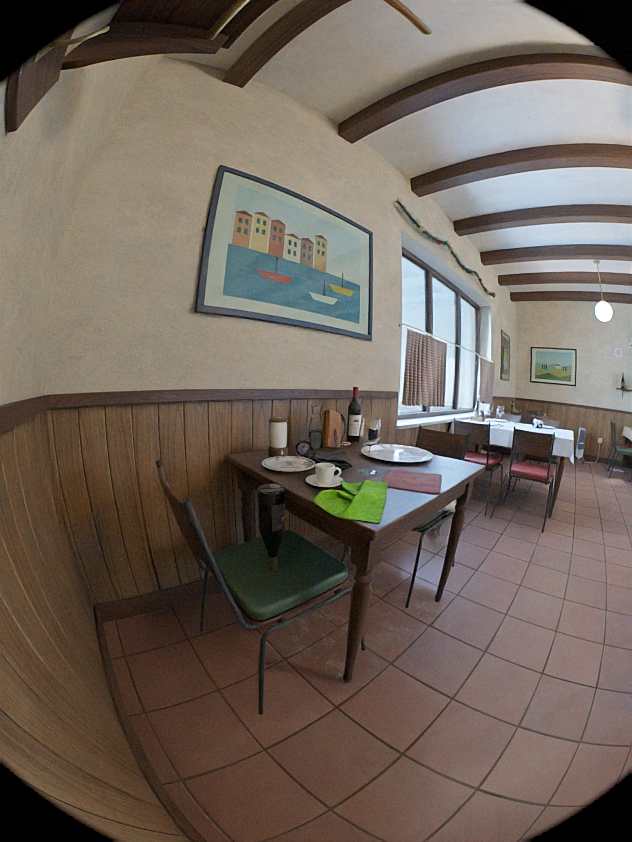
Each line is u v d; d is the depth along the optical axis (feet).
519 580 4.180
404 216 6.274
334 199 4.692
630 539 4.282
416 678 2.522
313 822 0.621
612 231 4.945
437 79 2.320
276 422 3.747
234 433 4.124
